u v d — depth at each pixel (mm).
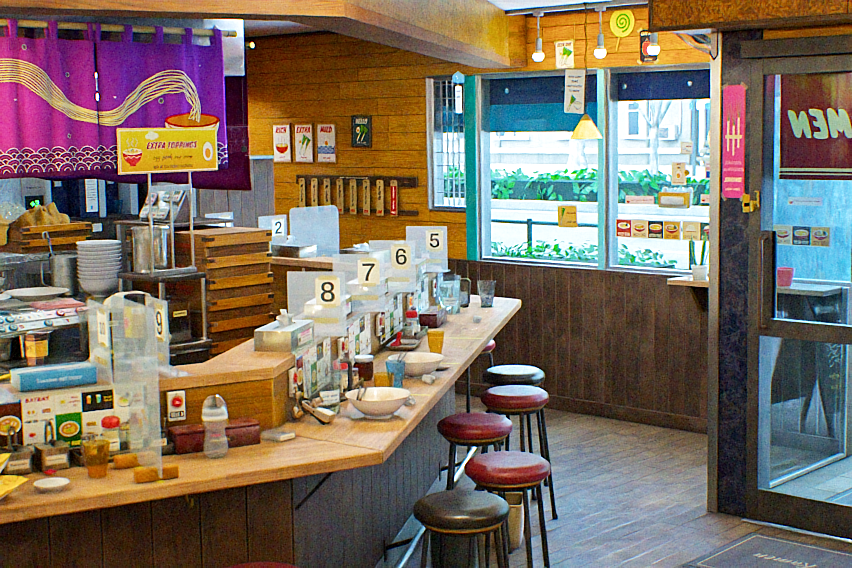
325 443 3972
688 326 7937
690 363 7952
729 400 6250
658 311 8067
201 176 6635
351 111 9665
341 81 9704
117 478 3614
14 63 5309
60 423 3804
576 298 8470
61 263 6180
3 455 3397
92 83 5569
